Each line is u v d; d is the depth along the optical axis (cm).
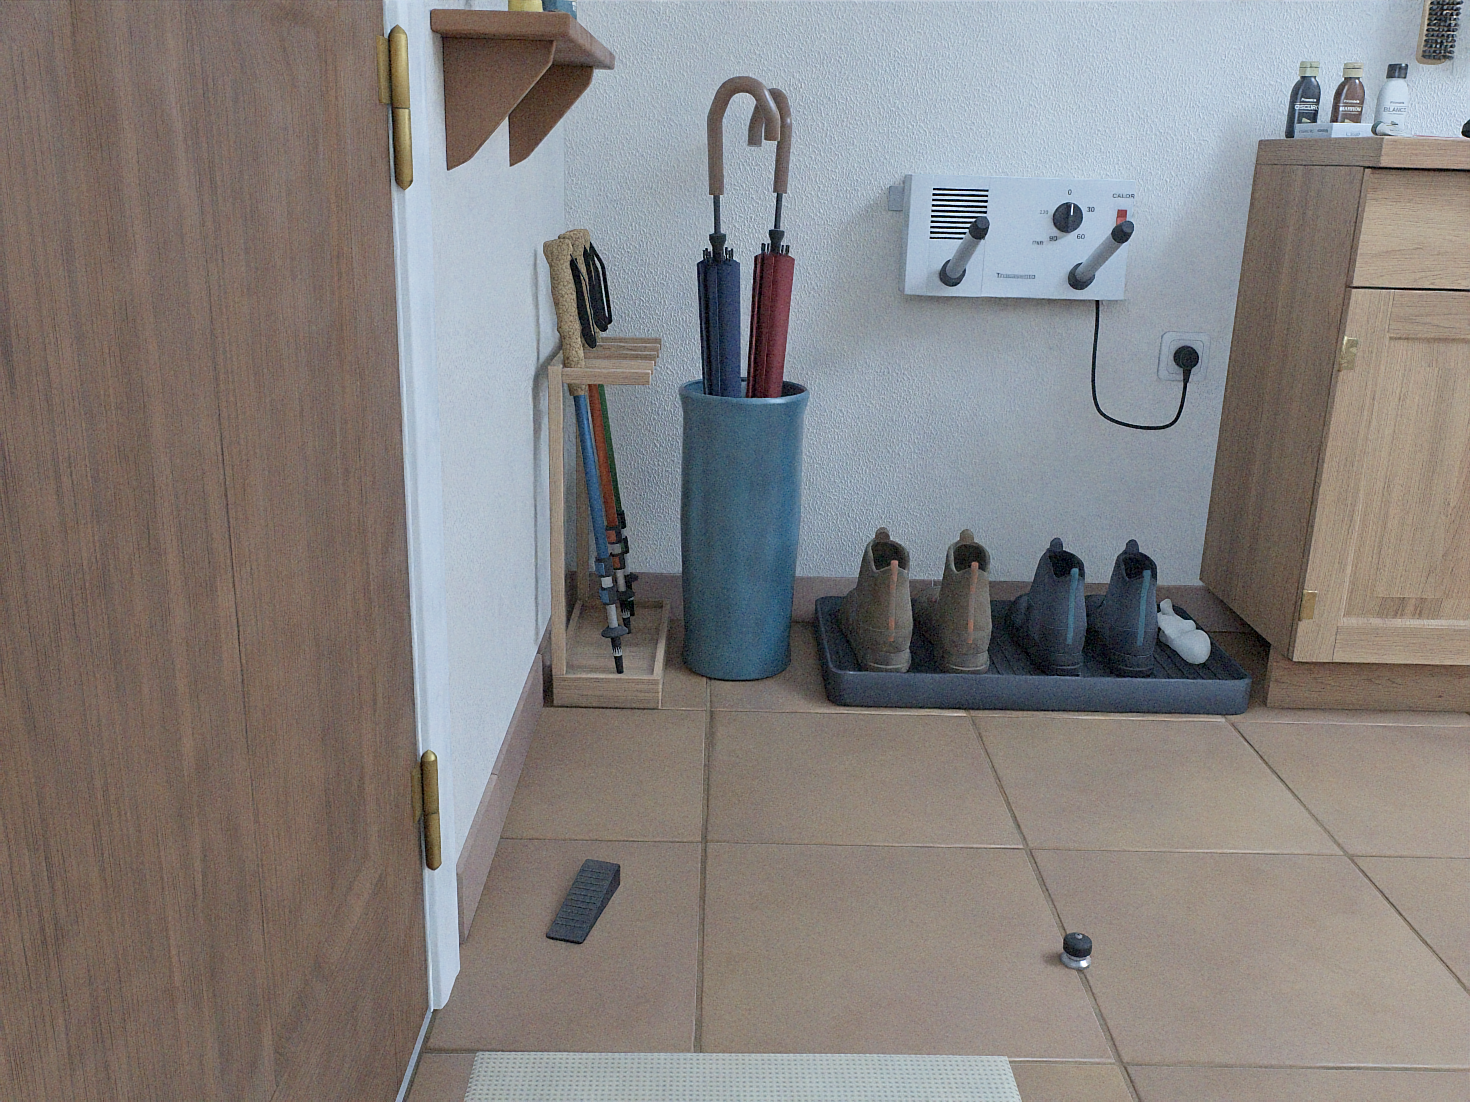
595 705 199.3
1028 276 213.7
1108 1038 127.6
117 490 60.7
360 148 96.3
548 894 149.1
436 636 120.4
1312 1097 119.9
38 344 52.1
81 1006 57.0
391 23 102.9
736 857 158.0
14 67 49.8
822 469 231.4
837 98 213.7
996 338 225.0
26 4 51.2
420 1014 123.8
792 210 218.7
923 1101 117.1
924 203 210.3
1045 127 215.2
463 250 134.5
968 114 214.5
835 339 224.9
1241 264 221.8
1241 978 137.2
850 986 134.1
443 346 125.9
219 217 71.4
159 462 63.1
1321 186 191.7
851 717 198.5
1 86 49.0
